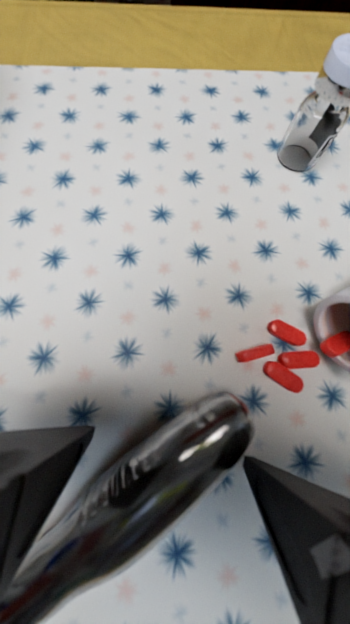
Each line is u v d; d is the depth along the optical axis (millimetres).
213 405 74
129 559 59
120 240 116
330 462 92
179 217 122
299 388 94
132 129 138
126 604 77
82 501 69
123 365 99
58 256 112
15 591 62
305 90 156
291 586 51
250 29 175
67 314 104
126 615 76
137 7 175
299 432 95
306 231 124
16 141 131
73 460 69
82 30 164
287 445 93
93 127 137
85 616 75
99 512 63
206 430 68
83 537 61
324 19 184
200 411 73
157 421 93
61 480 62
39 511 51
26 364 97
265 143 140
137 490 63
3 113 136
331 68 91
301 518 52
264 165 135
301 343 100
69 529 65
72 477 86
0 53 152
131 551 59
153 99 146
